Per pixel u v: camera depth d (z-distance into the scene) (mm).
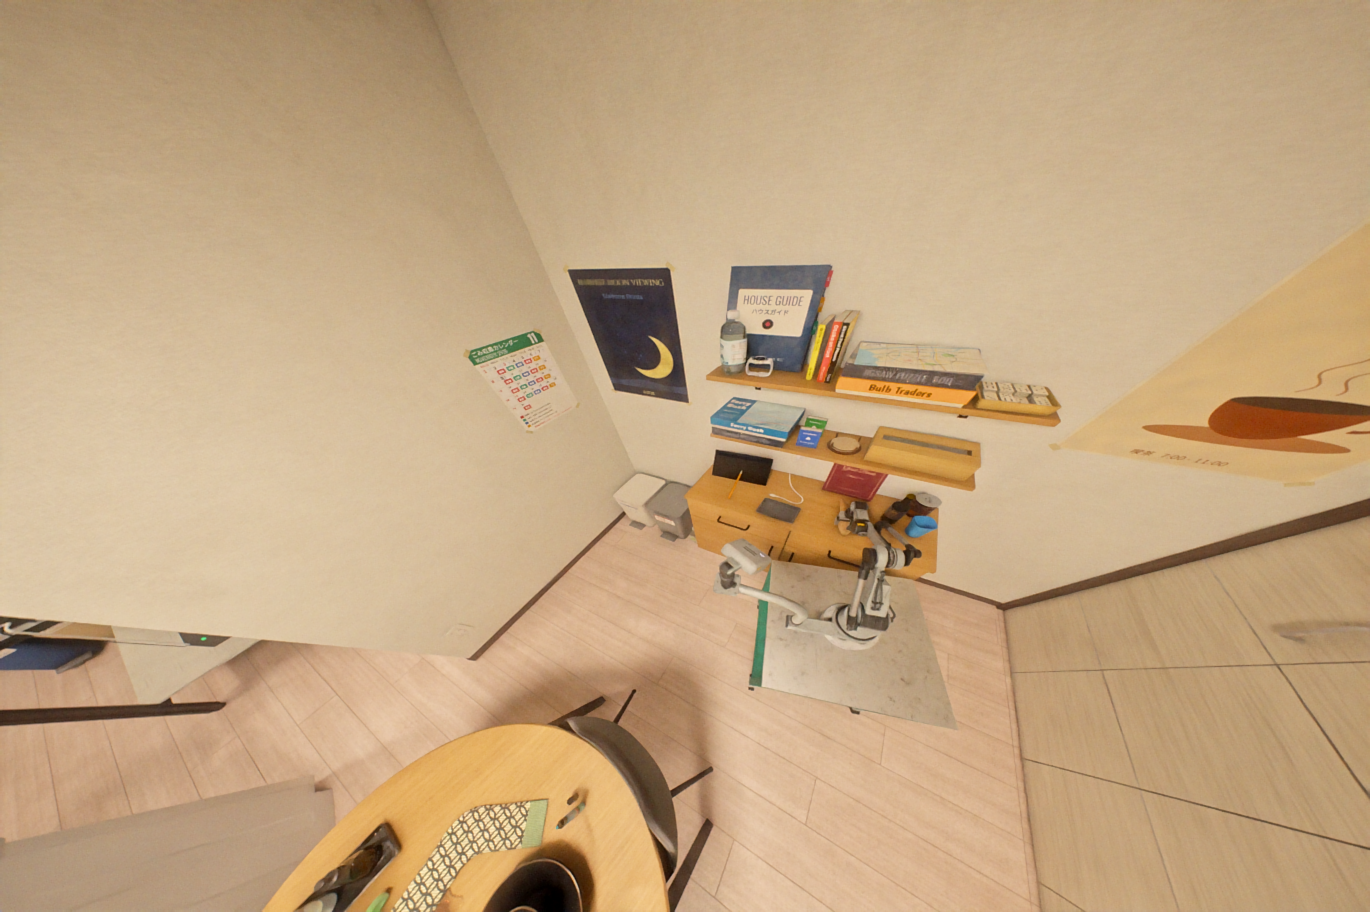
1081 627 1109
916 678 770
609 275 968
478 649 1481
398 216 723
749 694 1315
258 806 987
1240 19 358
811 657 821
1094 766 898
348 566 908
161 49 459
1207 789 688
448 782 708
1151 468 765
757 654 1261
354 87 608
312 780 1141
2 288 434
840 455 972
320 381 720
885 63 475
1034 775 1042
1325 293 474
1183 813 706
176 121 486
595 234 883
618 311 1065
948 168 530
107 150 455
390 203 705
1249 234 462
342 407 768
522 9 590
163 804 1164
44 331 465
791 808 1056
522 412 1191
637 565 1847
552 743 751
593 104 658
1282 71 370
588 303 1092
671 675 1388
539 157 784
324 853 637
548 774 708
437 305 847
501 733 772
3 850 657
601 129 686
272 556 766
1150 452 738
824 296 765
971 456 823
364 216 680
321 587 873
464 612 1329
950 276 638
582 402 1432
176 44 465
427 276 807
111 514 567
